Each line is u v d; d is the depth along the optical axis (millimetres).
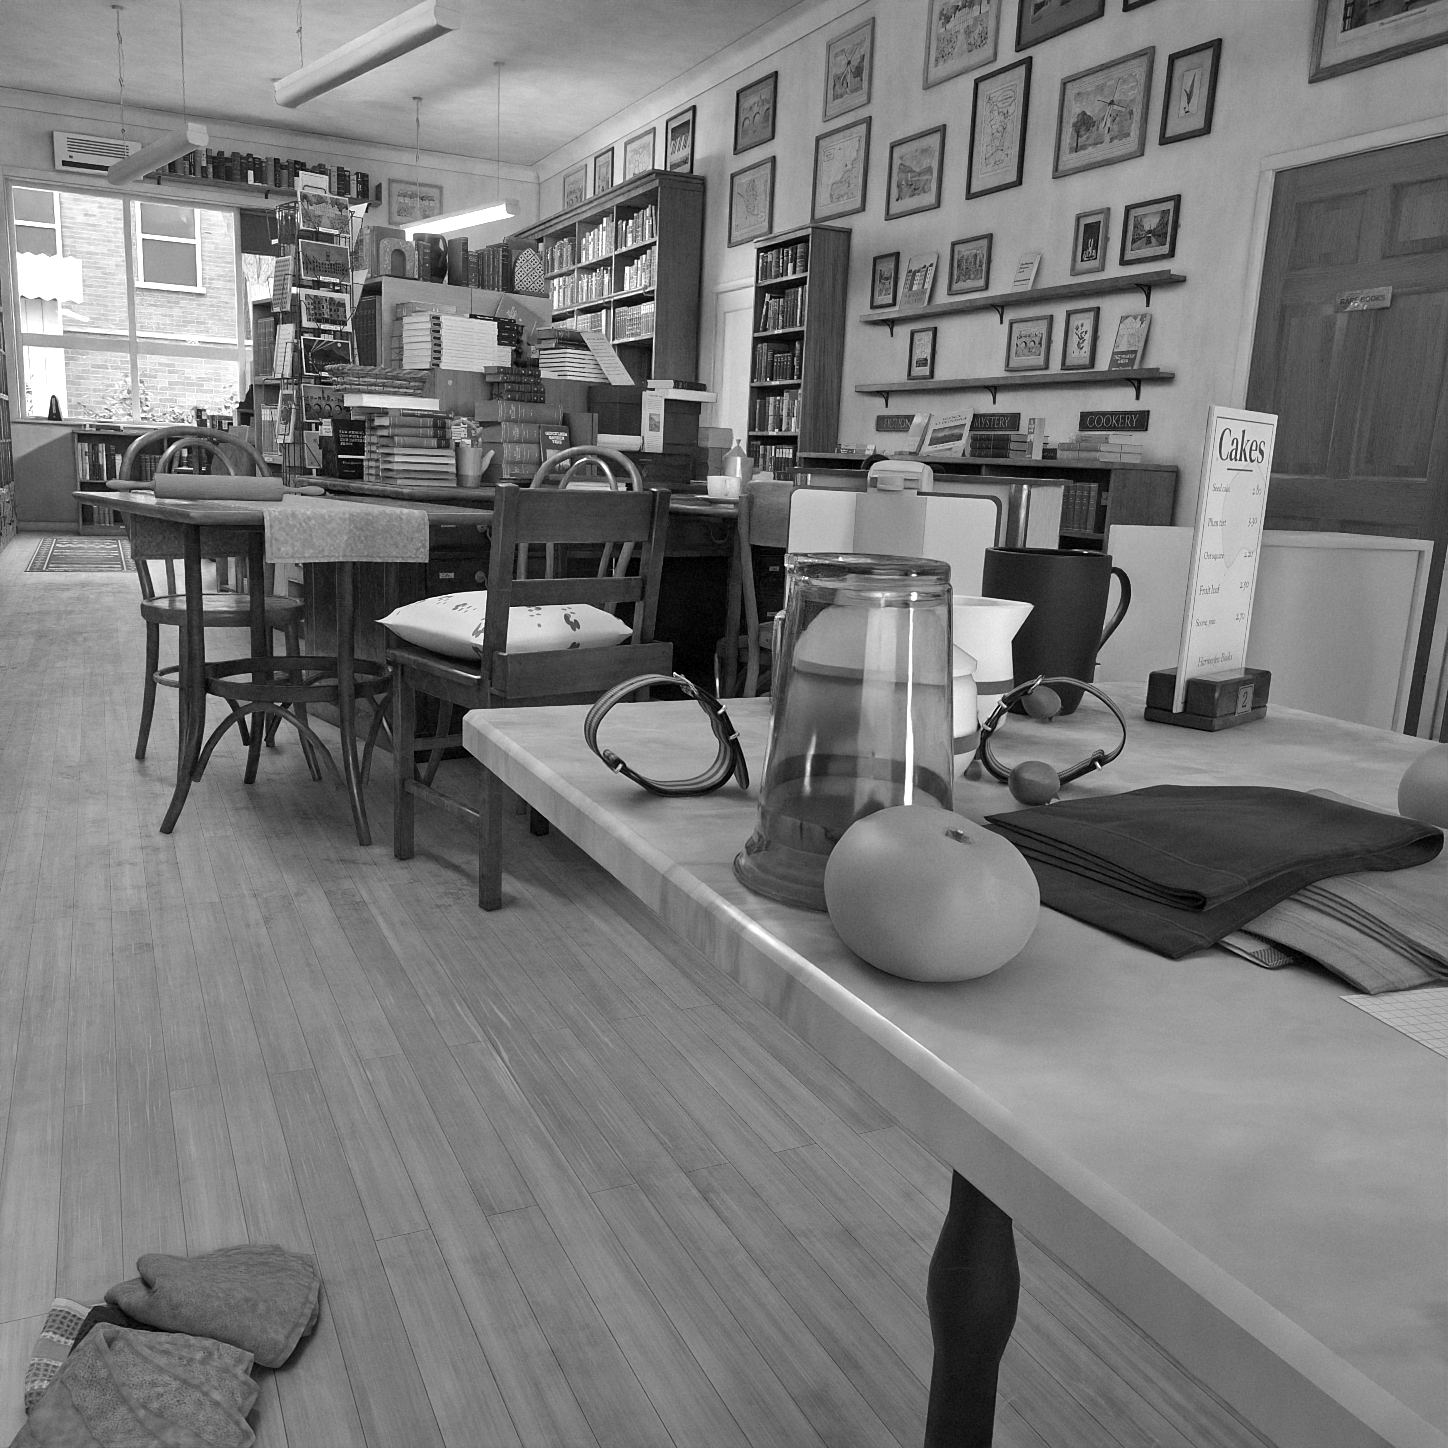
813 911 467
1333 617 3307
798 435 7489
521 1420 1177
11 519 10034
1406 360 4291
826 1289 1386
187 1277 1235
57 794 3120
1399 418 4324
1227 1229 280
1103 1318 1360
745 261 8543
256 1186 1525
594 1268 1402
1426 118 4179
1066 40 5676
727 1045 1953
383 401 3634
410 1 7787
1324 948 432
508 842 2911
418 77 9385
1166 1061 360
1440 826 562
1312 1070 359
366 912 2434
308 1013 1993
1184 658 840
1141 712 900
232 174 10961
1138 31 5290
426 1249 1421
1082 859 513
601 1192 1547
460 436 4246
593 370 4720
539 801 661
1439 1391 233
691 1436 1168
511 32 8274
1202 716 843
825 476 2168
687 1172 1600
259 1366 1230
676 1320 1324
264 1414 1170
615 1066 1868
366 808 3128
